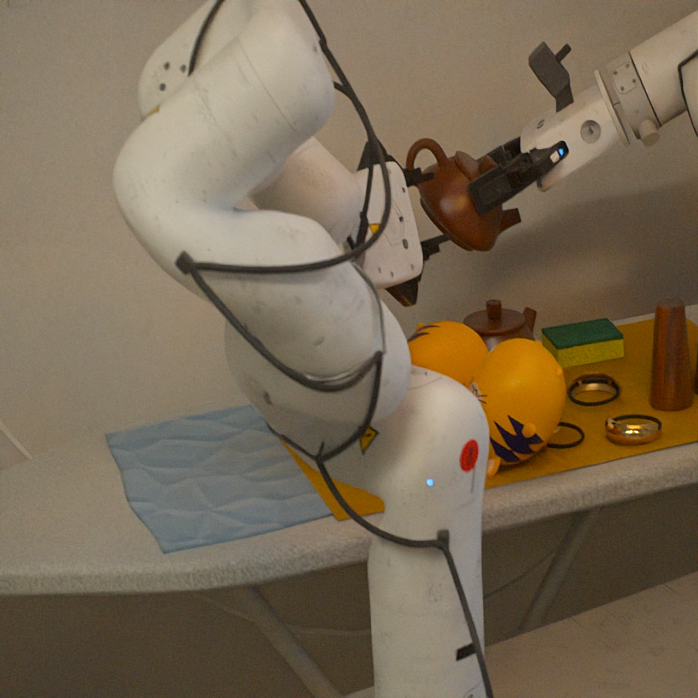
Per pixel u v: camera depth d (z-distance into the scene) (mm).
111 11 2192
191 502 2058
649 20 2391
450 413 1643
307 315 1525
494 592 2464
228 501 2054
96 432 2307
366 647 2482
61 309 2258
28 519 2050
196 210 1497
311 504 2034
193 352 2319
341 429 1689
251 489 2076
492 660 1956
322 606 2450
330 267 1530
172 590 1947
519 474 2058
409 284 2079
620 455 2080
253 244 1500
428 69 2321
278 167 1720
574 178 2412
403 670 1706
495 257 2406
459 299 2405
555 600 2548
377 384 1578
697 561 2600
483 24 2328
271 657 2446
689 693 1872
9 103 2183
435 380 1665
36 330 2255
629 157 2427
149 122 1511
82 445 2207
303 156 1847
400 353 1603
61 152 2214
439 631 1691
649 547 2572
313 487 2070
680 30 2116
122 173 1507
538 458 2089
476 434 1658
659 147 2436
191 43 1596
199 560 1946
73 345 2273
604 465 2067
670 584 2063
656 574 2585
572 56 2372
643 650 1949
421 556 1670
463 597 1619
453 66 2330
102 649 2375
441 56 2322
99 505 2068
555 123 2127
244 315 1521
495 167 2138
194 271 1479
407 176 2089
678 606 2021
